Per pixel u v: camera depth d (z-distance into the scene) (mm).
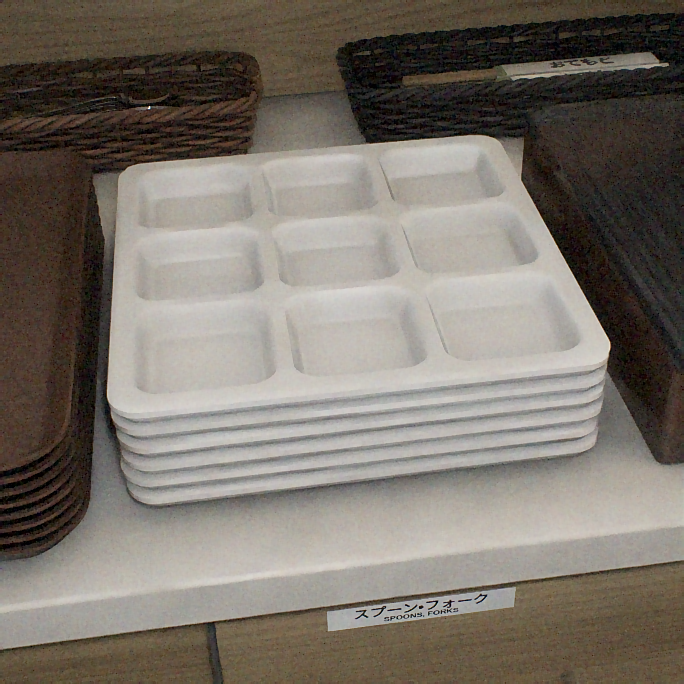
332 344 560
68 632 520
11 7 861
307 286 576
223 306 567
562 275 578
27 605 507
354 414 522
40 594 511
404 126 836
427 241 636
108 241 757
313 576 522
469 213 639
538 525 537
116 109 863
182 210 671
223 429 517
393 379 512
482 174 689
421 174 699
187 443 515
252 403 505
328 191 685
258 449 525
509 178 662
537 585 582
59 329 575
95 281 658
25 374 548
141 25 883
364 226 633
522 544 530
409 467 544
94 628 521
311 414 515
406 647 598
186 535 538
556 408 539
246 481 538
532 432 545
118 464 579
